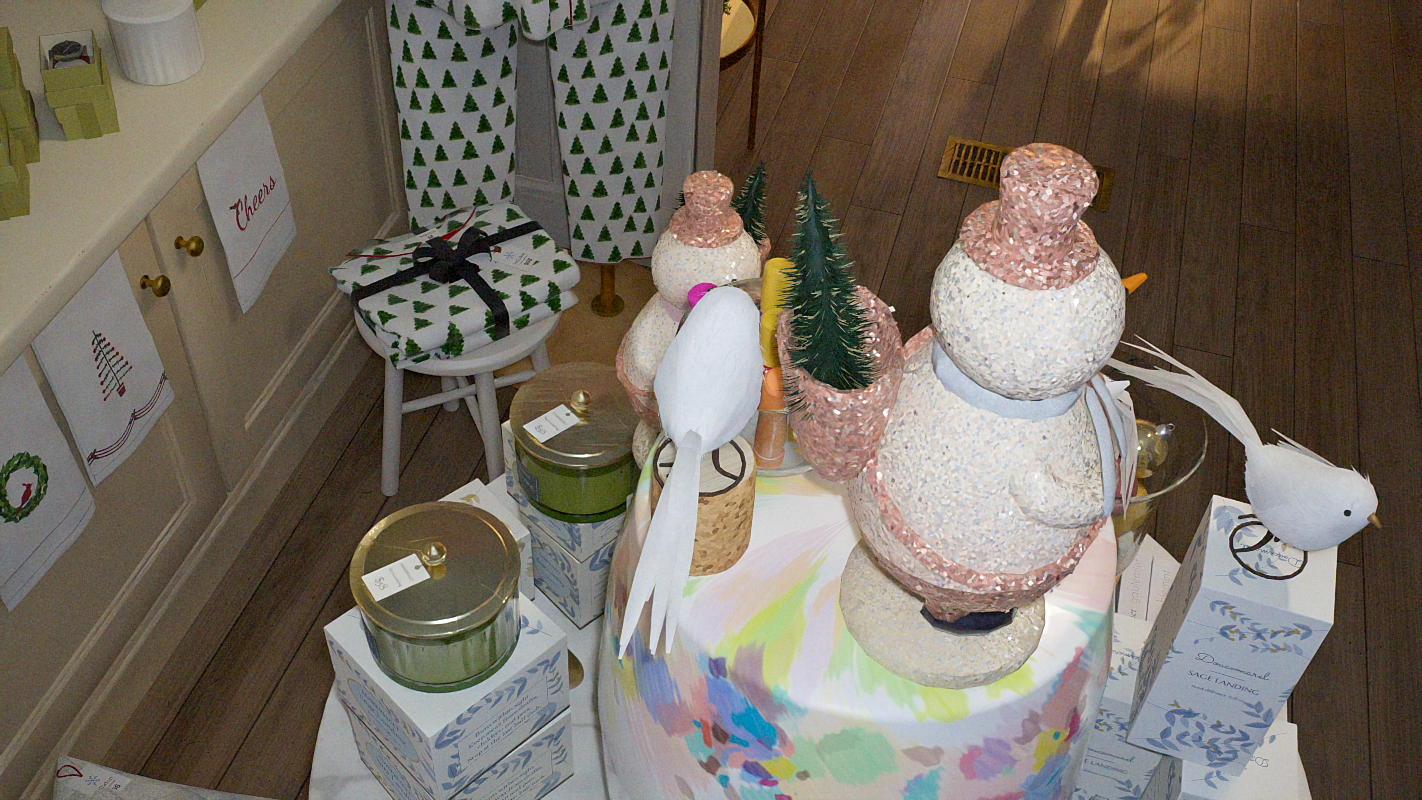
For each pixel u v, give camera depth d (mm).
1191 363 2592
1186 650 939
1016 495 655
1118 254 2797
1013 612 771
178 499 1998
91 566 1826
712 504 767
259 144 1948
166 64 1774
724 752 812
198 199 1850
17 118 1636
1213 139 3079
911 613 778
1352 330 2673
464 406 2441
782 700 770
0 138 1551
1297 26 3415
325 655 2087
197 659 2073
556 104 2244
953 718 765
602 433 1152
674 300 975
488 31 2088
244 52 1856
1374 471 2428
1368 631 2197
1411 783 2018
